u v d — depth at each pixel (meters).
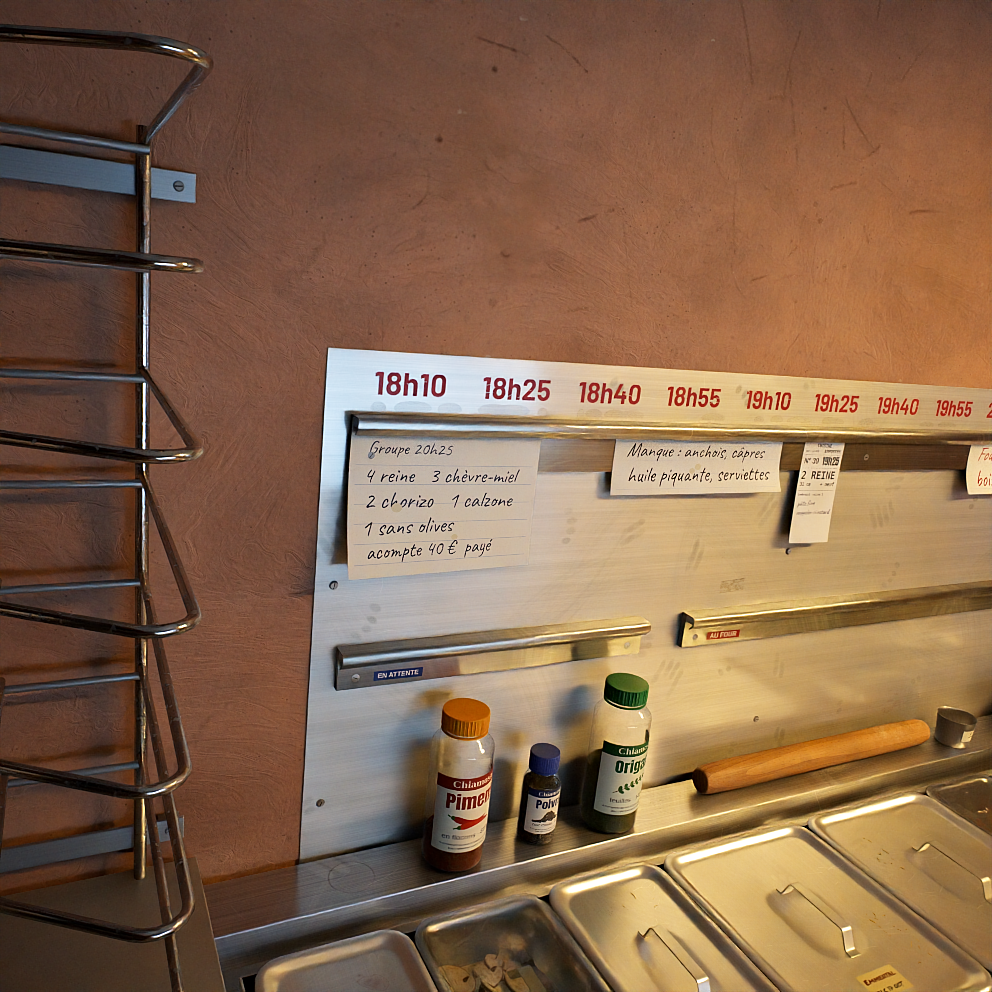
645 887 1.092
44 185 0.738
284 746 0.982
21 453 0.784
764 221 1.096
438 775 1.006
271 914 0.936
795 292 1.150
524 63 0.901
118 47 0.400
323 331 0.879
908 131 1.167
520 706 1.120
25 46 0.708
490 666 1.069
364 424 0.894
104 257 0.419
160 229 0.787
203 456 0.857
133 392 0.813
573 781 1.197
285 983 0.889
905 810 1.330
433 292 0.921
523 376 0.995
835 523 1.303
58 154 0.723
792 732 1.387
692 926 1.033
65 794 0.883
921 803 1.352
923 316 1.275
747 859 1.170
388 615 0.997
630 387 1.067
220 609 0.906
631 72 0.959
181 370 0.827
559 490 1.059
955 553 1.459
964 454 1.385
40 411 0.782
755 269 1.110
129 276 0.786
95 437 0.808
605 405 1.058
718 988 0.945
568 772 1.188
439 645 1.010
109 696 0.877
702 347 1.104
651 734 1.243
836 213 1.147
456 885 1.026
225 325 0.834
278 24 0.787
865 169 1.150
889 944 1.038
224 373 0.846
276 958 0.910
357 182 0.856
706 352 1.109
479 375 0.970
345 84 0.827
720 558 1.214
